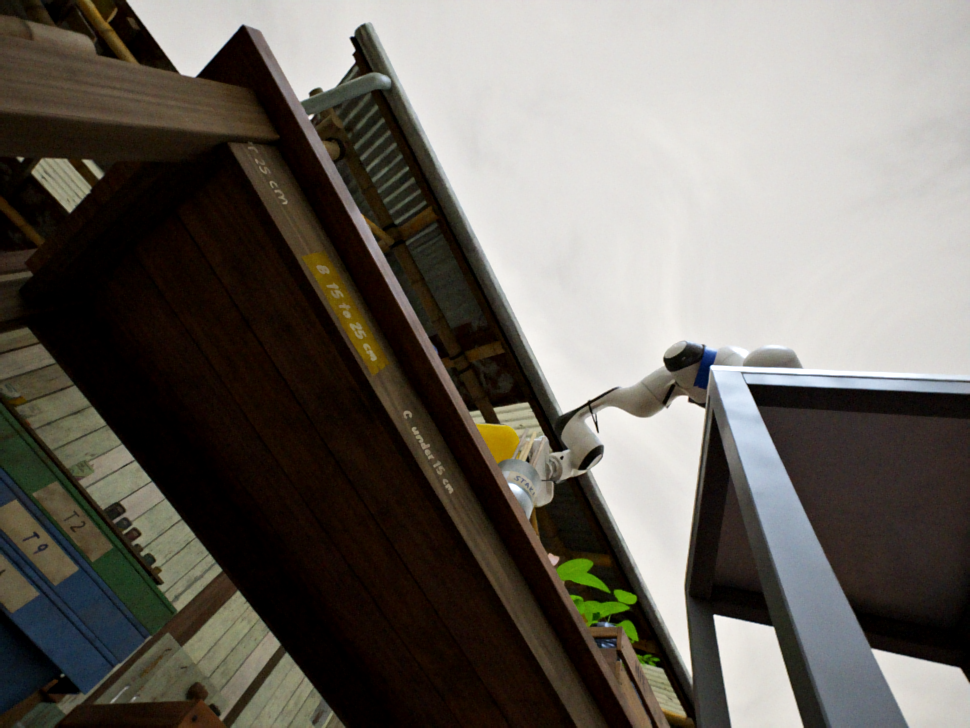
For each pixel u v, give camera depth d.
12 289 0.797
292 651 1.038
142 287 0.826
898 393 0.515
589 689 0.889
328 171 0.623
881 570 0.645
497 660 0.946
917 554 0.619
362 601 1.017
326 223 0.648
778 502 0.363
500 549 0.777
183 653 3.364
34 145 0.403
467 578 0.868
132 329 0.884
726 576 0.733
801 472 0.623
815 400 0.547
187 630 3.447
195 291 0.787
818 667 0.245
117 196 0.638
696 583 0.715
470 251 2.573
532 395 2.843
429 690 1.083
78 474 3.126
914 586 0.639
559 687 0.797
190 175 0.637
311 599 1.084
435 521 0.830
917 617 0.657
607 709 0.896
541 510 3.259
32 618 0.413
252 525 1.034
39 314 0.823
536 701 0.962
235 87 0.570
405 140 2.459
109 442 3.403
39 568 0.426
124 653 0.458
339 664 1.126
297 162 0.623
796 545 0.322
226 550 0.985
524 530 0.773
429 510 0.823
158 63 2.756
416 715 1.152
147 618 0.483
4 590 0.404
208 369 0.861
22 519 0.426
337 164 3.026
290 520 0.977
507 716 1.021
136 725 0.512
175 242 0.755
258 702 3.705
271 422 0.865
